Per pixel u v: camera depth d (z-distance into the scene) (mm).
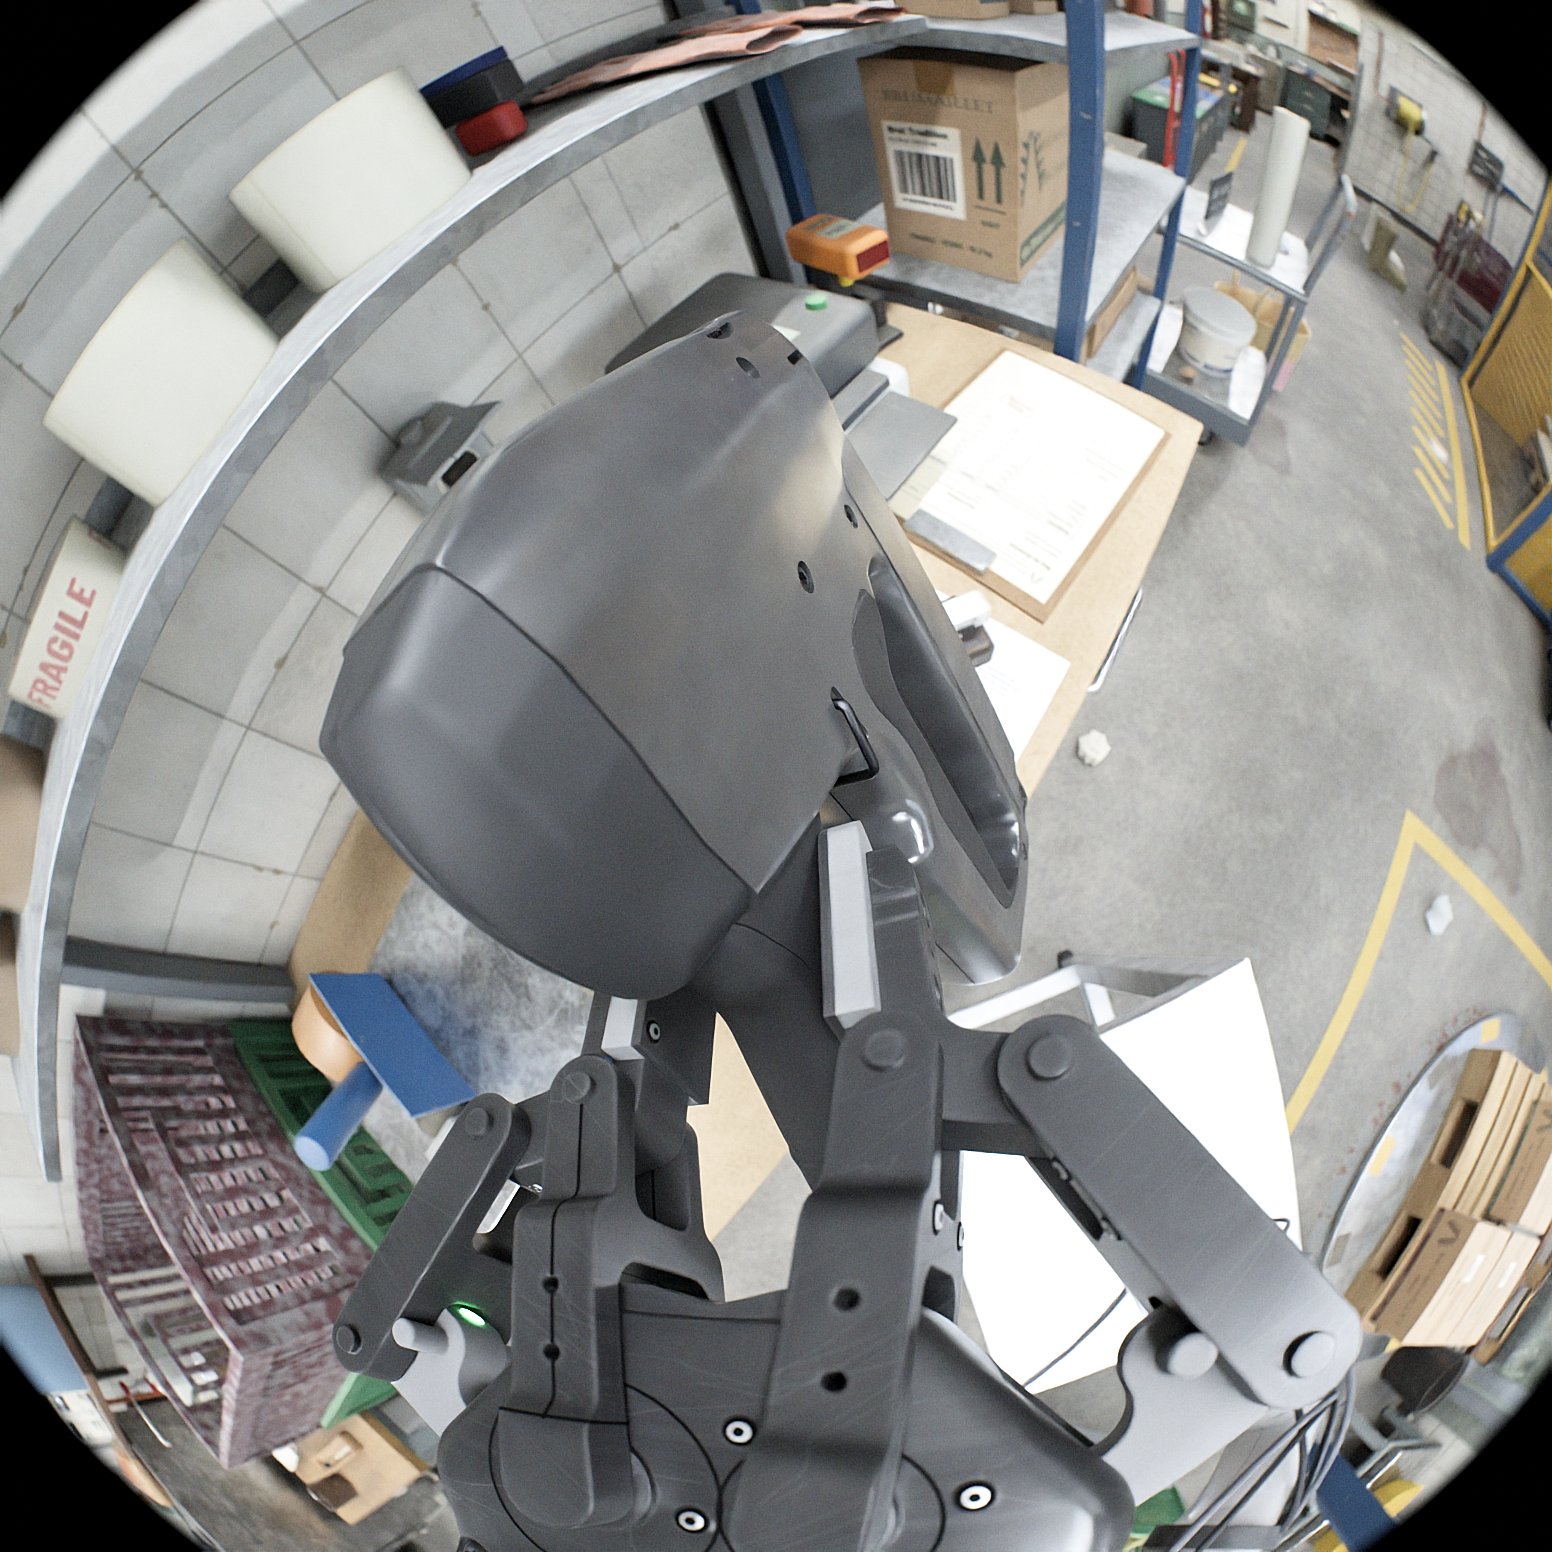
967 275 656
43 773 179
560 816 59
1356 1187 834
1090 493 556
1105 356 1022
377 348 387
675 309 523
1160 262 941
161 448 165
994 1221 470
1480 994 895
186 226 154
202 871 471
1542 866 888
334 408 389
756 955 86
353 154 141
